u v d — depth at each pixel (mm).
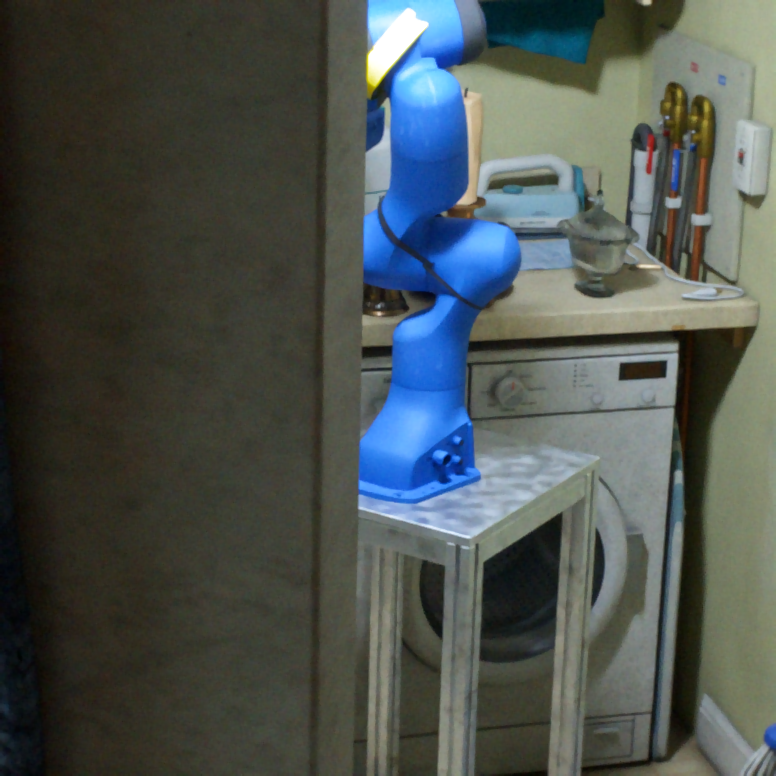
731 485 3733
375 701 3469
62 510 546
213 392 521
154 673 553
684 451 3855
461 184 2857
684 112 3770
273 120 493
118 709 561
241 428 522
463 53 2820
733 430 3709
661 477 3659
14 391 539
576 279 3679
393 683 3467
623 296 3582
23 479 547
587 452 3608
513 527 2939
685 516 3960
